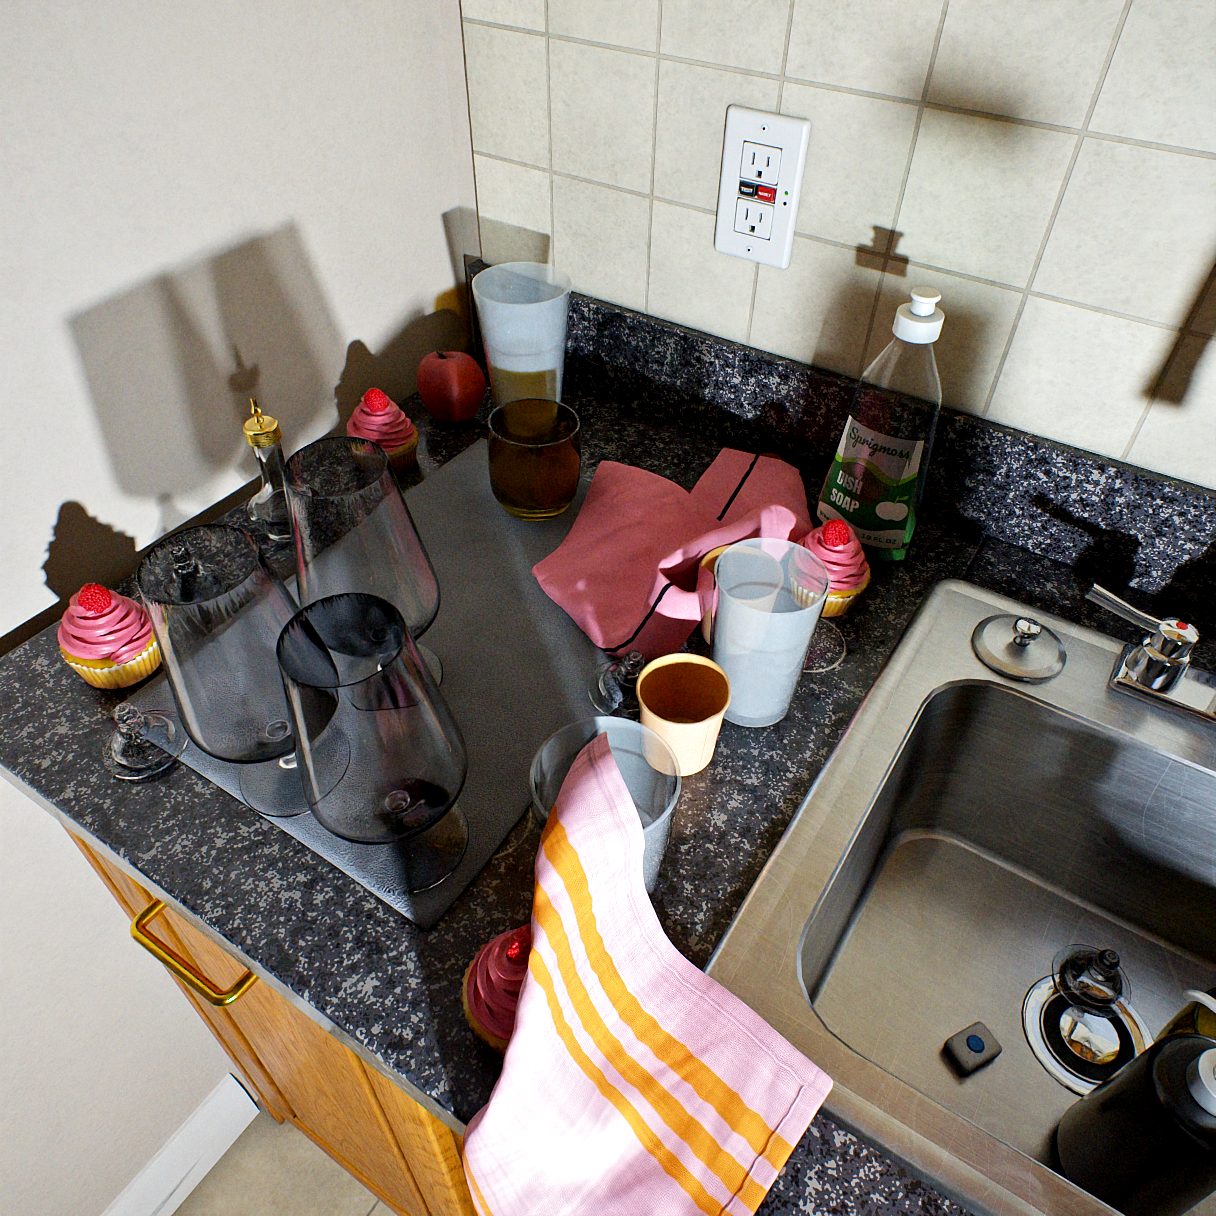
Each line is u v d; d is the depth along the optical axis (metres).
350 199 0.817
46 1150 0.973
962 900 0.735
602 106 0.775
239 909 0.539
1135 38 0.558
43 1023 0.896
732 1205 0.433
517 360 0.988
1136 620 0.645
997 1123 0.618
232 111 0.691
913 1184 0.443
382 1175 0.976
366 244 0.853
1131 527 0.723
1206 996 0.484
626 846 0.473
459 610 0.720
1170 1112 0.496
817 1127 0.460
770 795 0.602
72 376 0.667
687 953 0.524
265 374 0.813
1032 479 0.745
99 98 0.609
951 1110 0.467
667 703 0.633
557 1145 0.432
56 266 0.628
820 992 0.679
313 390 0.868
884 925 0.719
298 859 0.563
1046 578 0.761
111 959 0.941
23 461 0.661
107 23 0.596
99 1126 1.031
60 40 0.577
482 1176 0.443
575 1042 0.455
